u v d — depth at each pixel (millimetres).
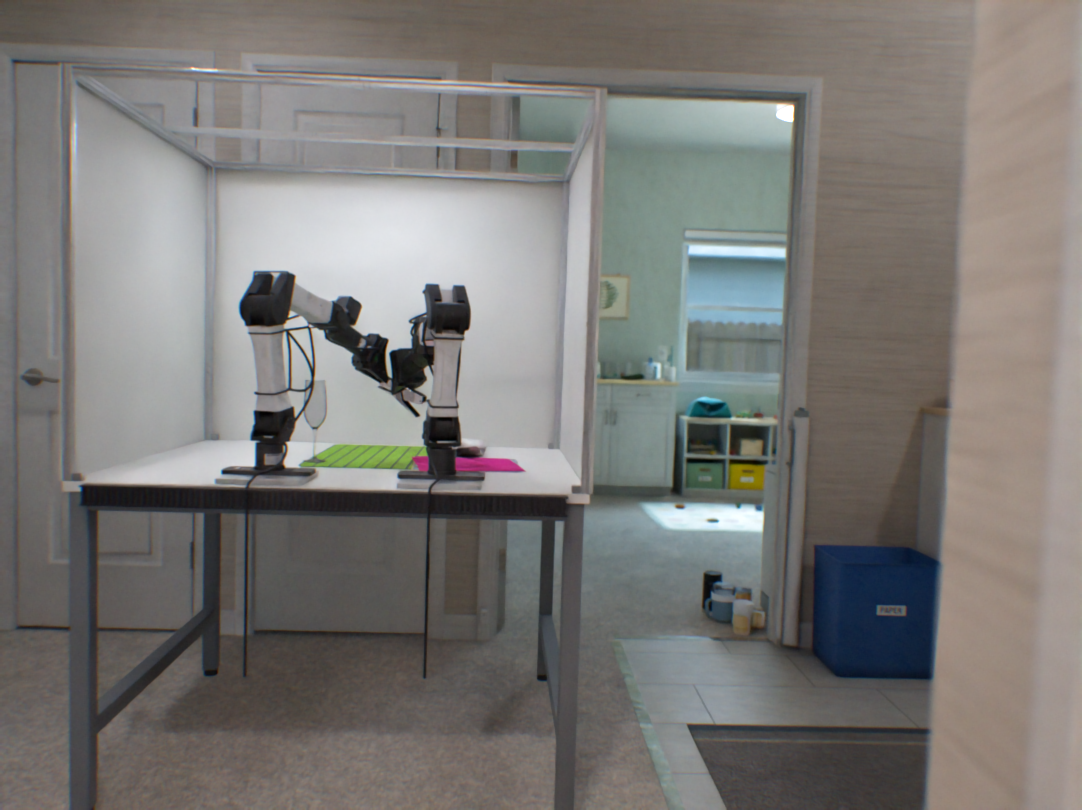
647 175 6953
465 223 2781
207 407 2764
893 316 3201
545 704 2643
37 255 3097
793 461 3155
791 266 3223
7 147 3059
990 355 659
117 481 1881
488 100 3110
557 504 1884
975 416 678
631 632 3366
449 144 2410
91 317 1974
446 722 2492
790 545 3169
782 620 3206
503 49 3100
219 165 2716
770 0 3117
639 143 6726
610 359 7035
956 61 3150
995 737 637
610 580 4145
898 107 3155
